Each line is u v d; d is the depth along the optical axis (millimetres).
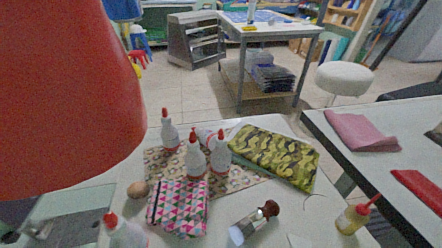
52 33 71
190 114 1912
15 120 69
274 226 342
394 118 604
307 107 2013
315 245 318
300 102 2094
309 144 496
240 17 1917
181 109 1984
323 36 2918
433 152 488
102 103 89
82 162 90
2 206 224
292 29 1478
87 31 81
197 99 2146
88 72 82
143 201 381
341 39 2448
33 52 68
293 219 352
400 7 4334
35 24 67
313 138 1620
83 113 83
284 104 2061
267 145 485
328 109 597
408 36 3021
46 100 73
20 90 68
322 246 317
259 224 320
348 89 1272
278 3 3191
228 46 3808
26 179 78
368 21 2229
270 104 2060
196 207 337
